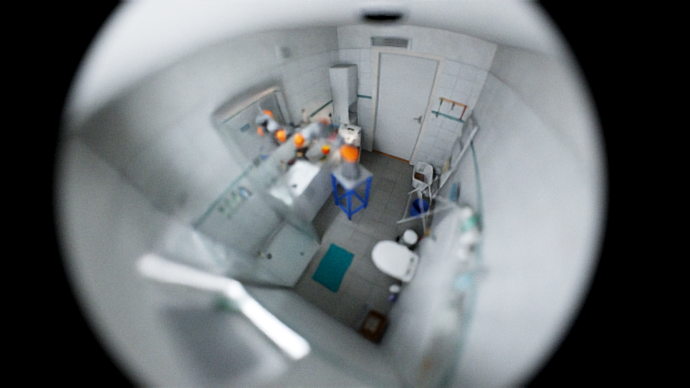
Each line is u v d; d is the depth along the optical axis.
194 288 0.537
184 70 0.676
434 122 2.121
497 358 0.241
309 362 0.460
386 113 2.598
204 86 0.861
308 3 0.412
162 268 0.385
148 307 0.199
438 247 1.213
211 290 0.640
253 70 1.150
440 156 2.489
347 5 0.502
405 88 2.069
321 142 2.360
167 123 0.735
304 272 2.001
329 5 0.483
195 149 0.998
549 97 0.335
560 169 0.290
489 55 0.997
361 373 0.513
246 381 0.260
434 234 1.460
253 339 0.516
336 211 2.561
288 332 0.655
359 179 1.852
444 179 2.097
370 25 1.522
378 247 1.686
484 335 0.386
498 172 0.842
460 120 1.804
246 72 1.103
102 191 0.291
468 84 1.417
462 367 0.361
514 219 0.559
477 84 1.337
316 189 2.142
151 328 0.159
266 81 1.319
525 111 0.558
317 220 2.495
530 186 0.484
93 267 0.118
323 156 2.098
